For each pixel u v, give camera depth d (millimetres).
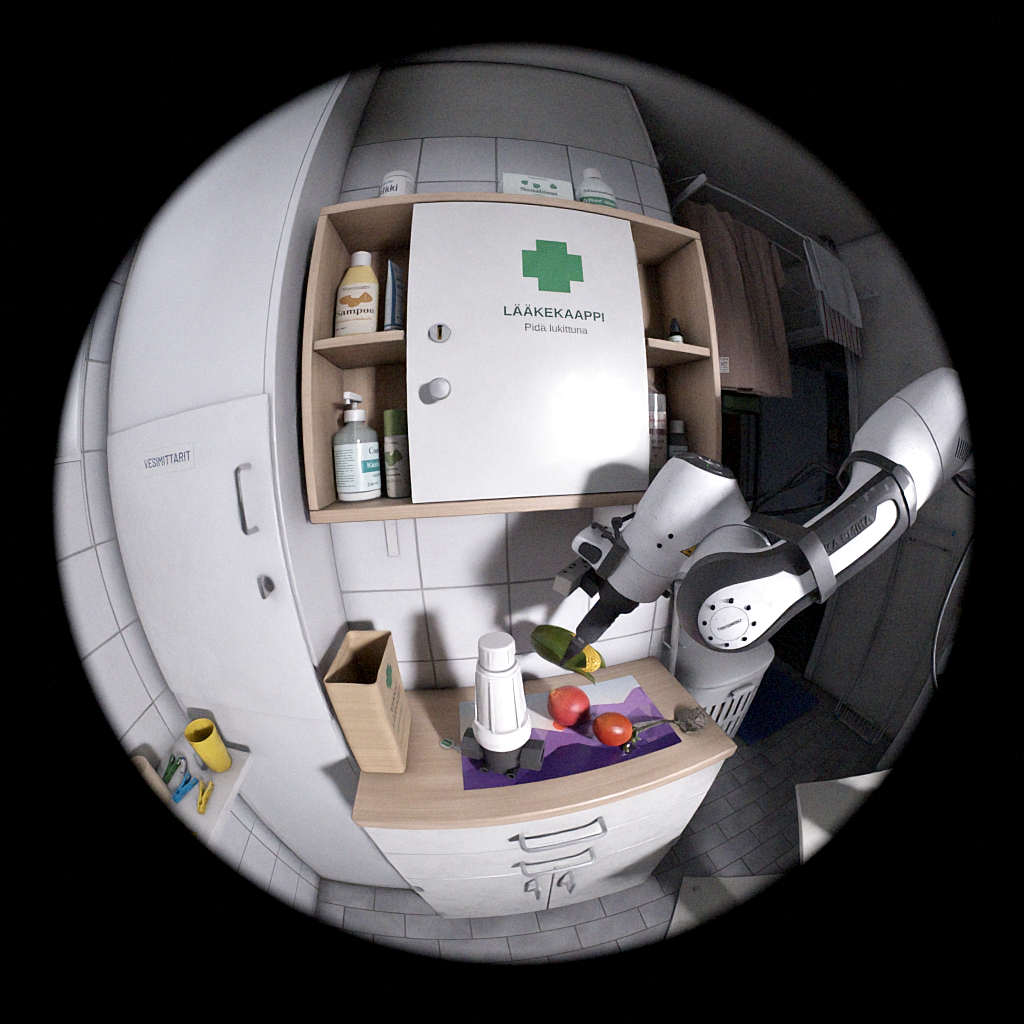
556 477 439
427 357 387
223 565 356
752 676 880
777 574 218
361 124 381
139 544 320
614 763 414
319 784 450
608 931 405
